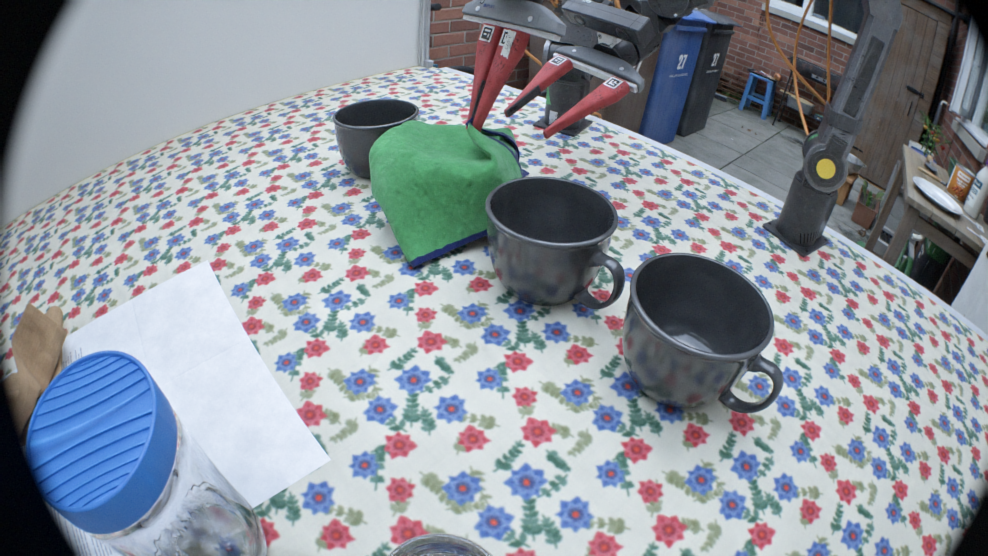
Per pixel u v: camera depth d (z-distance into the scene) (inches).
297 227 19.50
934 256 52.85
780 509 10.47
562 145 28.46
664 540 10.00
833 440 12.27
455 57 97.45
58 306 13.45
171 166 24.17
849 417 13.00
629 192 24.26
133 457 4.70
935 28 88.29
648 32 18.46
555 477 11.49
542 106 34.37
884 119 119.75
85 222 18.70
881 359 15.31
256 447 11.01
